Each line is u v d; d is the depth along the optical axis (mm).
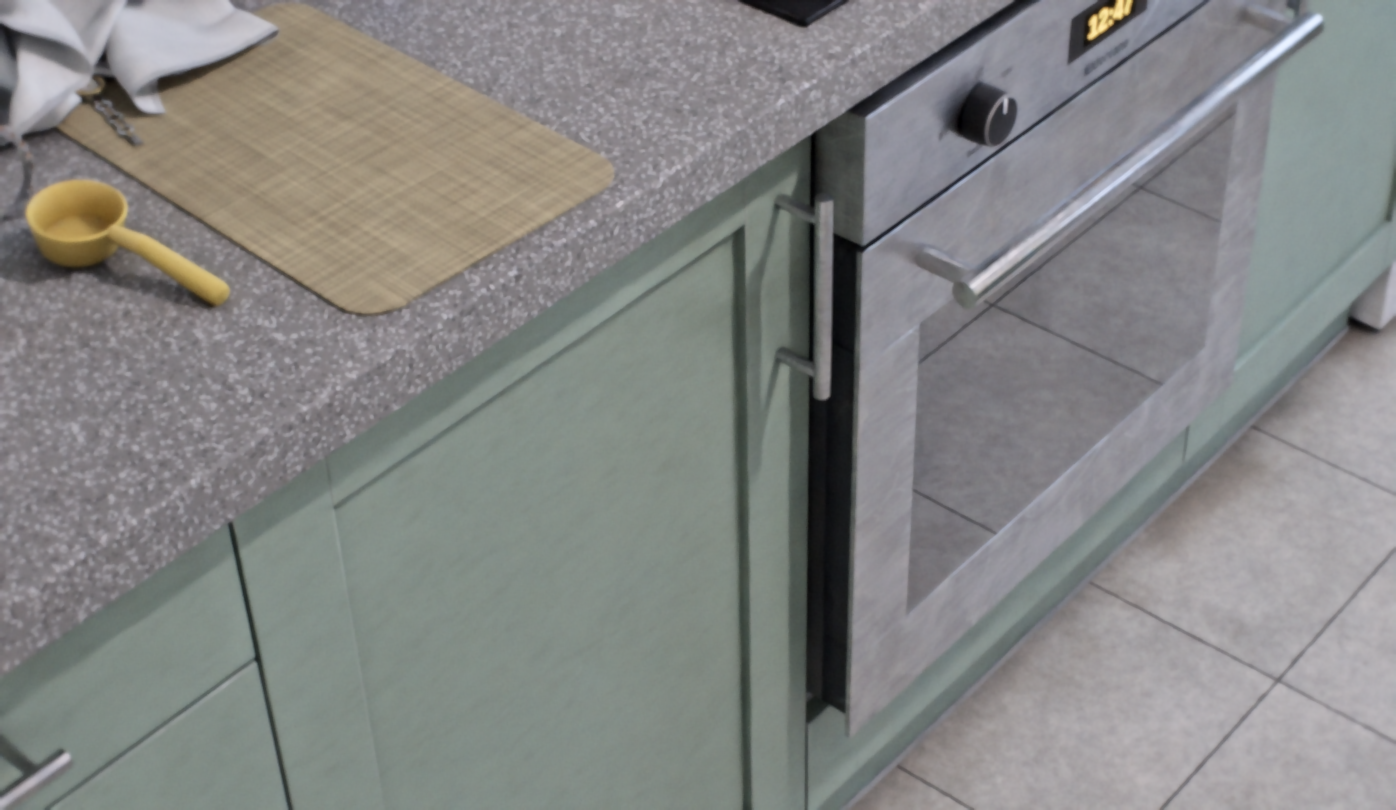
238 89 1458
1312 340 2661
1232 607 2383
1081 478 2026
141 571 1163
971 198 1662
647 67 1470
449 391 1358
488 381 1383
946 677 2084
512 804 1616
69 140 1420
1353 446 2578
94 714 1231
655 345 1519
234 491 1194
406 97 1445
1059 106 1717
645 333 1504
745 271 1552
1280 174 2237
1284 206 2279
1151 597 2398
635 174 1375
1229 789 2191
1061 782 2204
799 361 1613
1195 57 1858
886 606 1829
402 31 1513
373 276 1298
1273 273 2329
